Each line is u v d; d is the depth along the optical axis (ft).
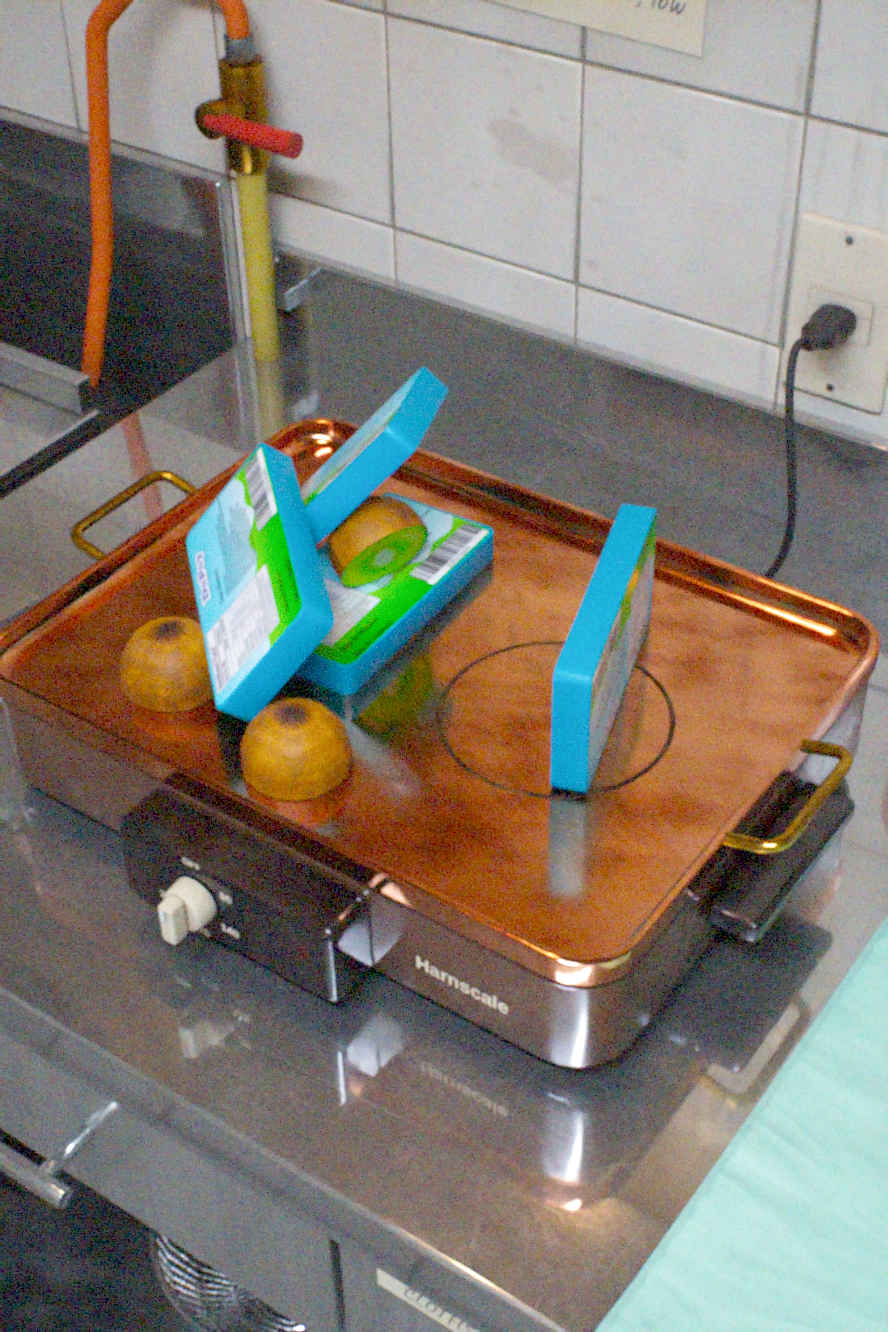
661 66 3.667
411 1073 2.918
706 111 3.662
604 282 4.040
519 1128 2.834
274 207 4.507
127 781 3.154
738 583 3.421
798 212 3.666
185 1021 3.007
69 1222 5.111
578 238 4.025
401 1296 2.883
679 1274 2.633
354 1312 3.021
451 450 4.294
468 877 2.886
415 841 2.949
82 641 3.358
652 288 3.973
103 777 3.195
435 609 3.392
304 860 2.959
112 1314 4.892
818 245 3.658
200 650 3.191
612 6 3.652
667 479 4.178
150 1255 5.026
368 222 4.357
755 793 2.953
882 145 3.481
